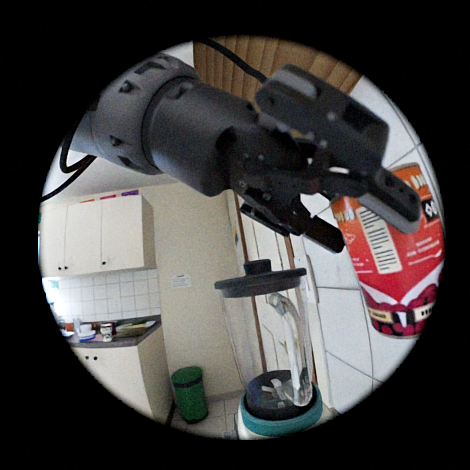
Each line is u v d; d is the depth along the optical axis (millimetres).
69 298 1617
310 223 161
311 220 163
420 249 91
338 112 63
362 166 68
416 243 92
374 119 66
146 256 1593
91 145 119
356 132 62
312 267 403
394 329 102
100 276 1721
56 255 1405
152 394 1139
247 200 141
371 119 66
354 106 66
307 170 92
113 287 1717
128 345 1101
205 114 95
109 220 1550
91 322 1589
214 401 1587
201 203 2047
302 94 63
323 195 303
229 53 133
